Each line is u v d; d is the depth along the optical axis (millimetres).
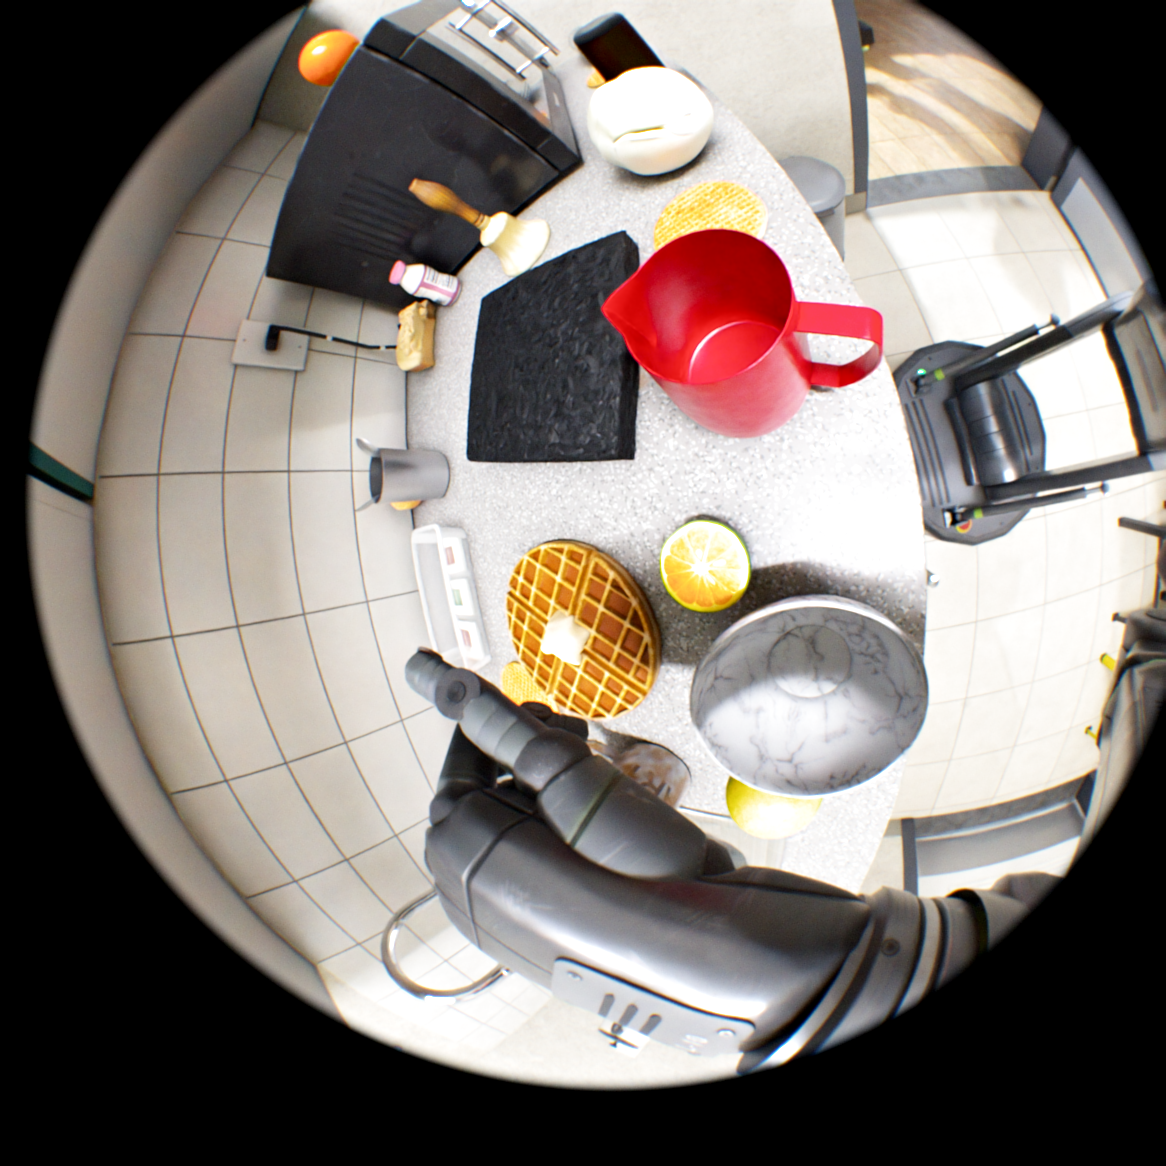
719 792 214
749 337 195
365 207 223
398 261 313
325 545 353
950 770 555
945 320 611
